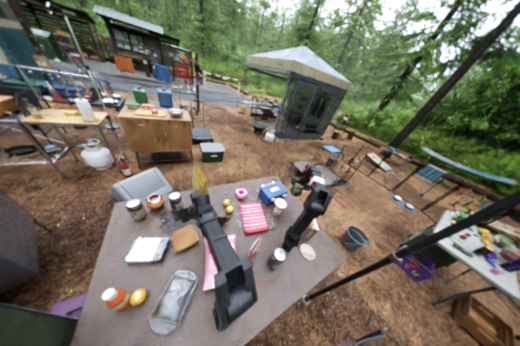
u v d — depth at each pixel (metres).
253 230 0.835
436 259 1.939
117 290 0.460
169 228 0.753
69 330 0.535
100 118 1.827
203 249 0.708
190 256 0.671
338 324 1.323
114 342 0.438
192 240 0.695
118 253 0.618
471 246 1.566
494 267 1.368
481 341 1.428
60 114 1.688
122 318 0.478
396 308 1.542
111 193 1.136
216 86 12.461
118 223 0.716
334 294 1.516
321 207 0.594
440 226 1.740
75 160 2.186
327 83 4.503
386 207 3.099
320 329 1.267
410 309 1.566
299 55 3.975
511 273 1.373
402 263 2.013
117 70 8.356
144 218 0.766
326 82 4.446
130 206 0.683
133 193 1.106
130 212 0.695
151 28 7.543
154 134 2.042
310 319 1.307
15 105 1.524
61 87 2.271
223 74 14.837
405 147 7.282
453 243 1.511
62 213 1.550
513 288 1.234
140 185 1.154
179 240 0.683
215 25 19.121
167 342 0.460
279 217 0.983
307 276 0.717
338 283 1.050
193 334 0.485
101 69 7.616
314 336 1.223
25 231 1.031
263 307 0.583
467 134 7.084
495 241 1.710
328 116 5.566
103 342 0.433
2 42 2.854
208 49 14.912
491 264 1.410
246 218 0.899
